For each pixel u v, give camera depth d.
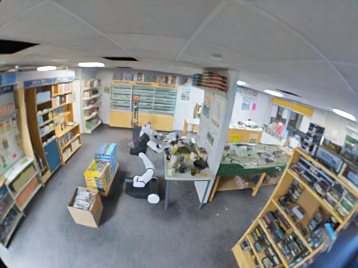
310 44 0.352
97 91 5.111
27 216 1.047
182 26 0.607
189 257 1.457
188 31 0.674
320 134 0.854
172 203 2.492
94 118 5.193
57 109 2.695
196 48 1.048
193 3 0.364
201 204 2.367
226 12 0.386
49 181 2.032
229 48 0.860
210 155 2.429
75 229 1.393
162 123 5.856
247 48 0.750
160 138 2.417
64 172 2.475
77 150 3.460
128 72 5.349
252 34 0.518
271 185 3.244
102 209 1.971
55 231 1.168
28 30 0.301
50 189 1.864
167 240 1.707
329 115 3.146
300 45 0.413
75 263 0.883
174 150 2.853
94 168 2.203
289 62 0.710
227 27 0.522
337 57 0.301
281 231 1.003
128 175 3.044
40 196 1.583
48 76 2.131
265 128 6.177
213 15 0.429
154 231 1.829
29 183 1.435
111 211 1.995
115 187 2.581
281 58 0.702
